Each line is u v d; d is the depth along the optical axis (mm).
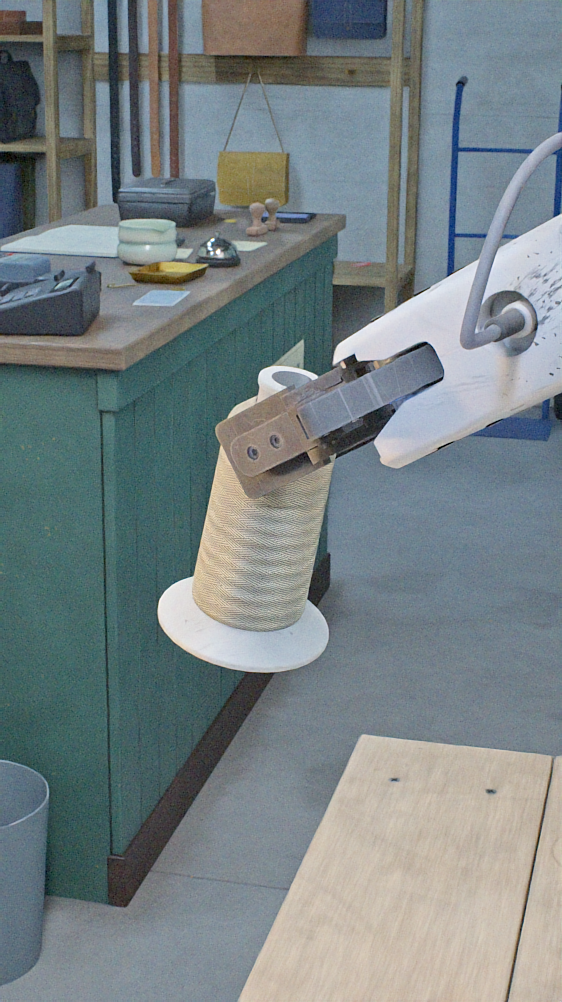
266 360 3299
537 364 522
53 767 2606
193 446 2836
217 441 2986
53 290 2435
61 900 2665
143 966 2486
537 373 523
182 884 2718
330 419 547
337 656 3667
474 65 5664
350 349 557
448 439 549
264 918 2620
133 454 2518
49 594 2520
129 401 2450
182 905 2655
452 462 5208
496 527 4572
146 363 2515
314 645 673
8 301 2449
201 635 660
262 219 3675
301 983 947
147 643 2665
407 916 1018
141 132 6012
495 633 3809
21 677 2573
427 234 5869
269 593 653
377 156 5833
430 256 5889
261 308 3188
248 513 639
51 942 2546
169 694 2812
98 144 6063
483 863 1081
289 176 5928
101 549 2477
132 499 2530
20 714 2593
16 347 2396
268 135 5904
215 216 3773
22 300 2431
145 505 2597
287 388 602
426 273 5909
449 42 5662
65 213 6170
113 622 2509
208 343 2843
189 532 2854
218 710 3146
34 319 2423
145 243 3036
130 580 2552
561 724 3333
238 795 3024
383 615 3913
